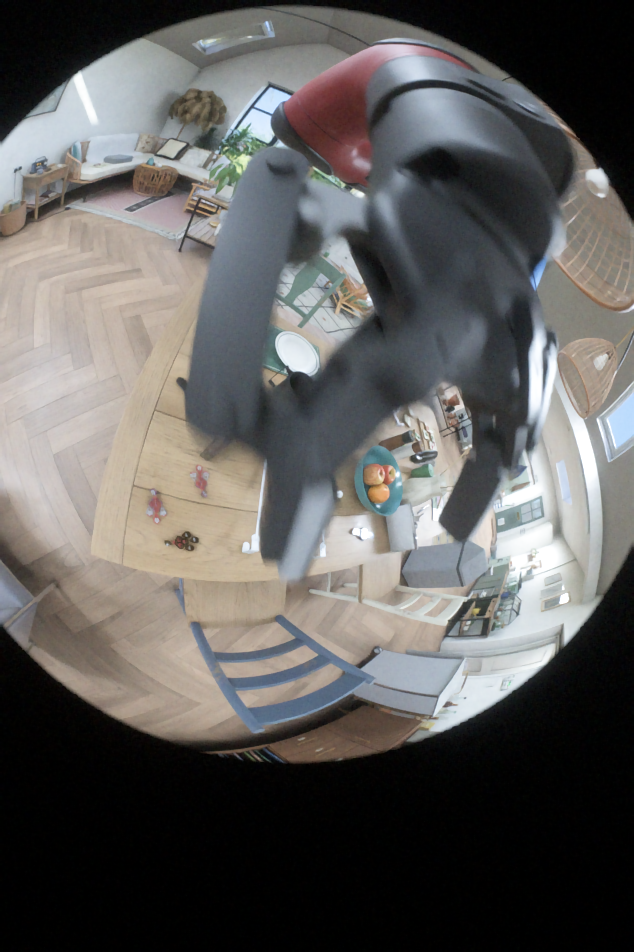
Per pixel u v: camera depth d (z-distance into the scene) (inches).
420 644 38.44
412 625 44.40
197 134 80.18
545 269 58.01
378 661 25.76
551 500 113.23
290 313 91.50
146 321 50.66
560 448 88.67
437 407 158.23
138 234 61.51
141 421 16.19
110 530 10.31
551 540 72.71
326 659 10.75
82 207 46.23
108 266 48.40
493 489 2.16
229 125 78.19
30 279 27.28
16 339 22.76
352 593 44.50
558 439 92.27
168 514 13.93
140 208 68.36
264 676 7.85
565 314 51.51
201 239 68.11
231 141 86.02
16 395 20.69
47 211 32.02
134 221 62.65
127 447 14.45
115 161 45.70
